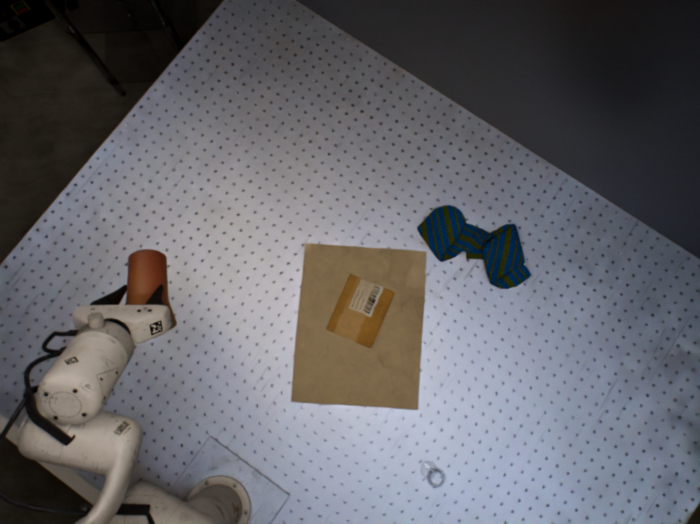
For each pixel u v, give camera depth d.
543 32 1.044
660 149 1.122
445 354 1.331
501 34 1.118
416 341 1.336
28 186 2.130
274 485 1.271
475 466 1.289
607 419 1.307
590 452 1.294
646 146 1.140
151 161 1.410
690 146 1.065
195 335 1.337
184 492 1.268
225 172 1.406
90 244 1.374
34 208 2.116
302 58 1.458
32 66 2.213
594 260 1.370
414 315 1.346
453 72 1.329
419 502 1.275
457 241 1.370
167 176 1.404
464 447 1.296
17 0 2.071
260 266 1.366
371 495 1.278
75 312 0.903
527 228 1.383
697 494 1.279
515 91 1.247
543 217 1.388
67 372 0.735
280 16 1.478
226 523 1.098
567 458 1.292
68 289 1.355
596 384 1.320
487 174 1.406
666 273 1.365
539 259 1.370
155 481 1.282
